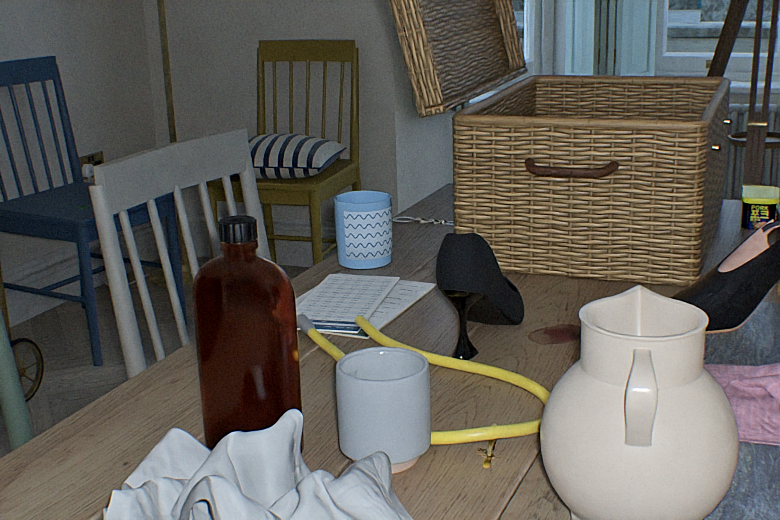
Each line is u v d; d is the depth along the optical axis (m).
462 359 1.117
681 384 0.717
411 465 0.886
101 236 1.578
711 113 1.336
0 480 0.892
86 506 0.845
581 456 0.721
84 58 3.763
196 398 1.045
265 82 3.939
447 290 1.089
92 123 3.834
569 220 1.361
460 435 0.905
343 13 3.738
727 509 0.805
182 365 1.131
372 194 1.493
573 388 0.744
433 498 0.840
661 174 1.302
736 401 0.970
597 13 3.970
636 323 0.794
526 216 1.380
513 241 1.397
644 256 1.339
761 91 4.090
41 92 3.574
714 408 0.721
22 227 3.166
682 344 0.708
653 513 0.713
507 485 0.856
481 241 1.090
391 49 3.704
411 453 0.868
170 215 3.356
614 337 0.712
